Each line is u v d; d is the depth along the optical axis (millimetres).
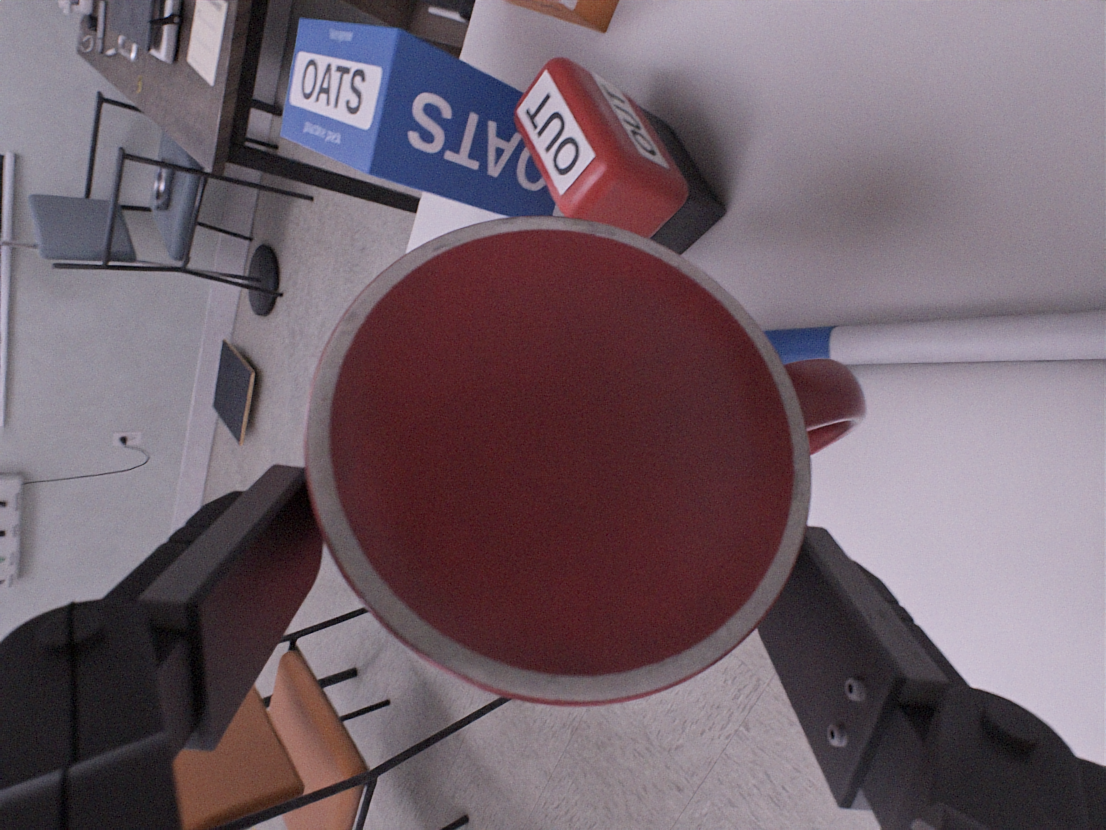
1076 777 58
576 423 95
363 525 82
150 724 50
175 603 65
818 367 122
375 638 2214
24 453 2914
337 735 1497
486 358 97
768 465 99
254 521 81
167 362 3122
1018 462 185
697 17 261
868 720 73
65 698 51
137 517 3438
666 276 109
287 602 92
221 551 74
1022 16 184
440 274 100
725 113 252
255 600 80
